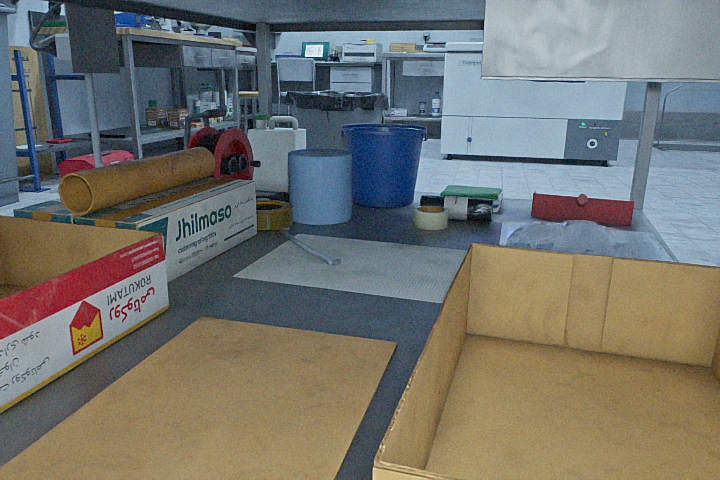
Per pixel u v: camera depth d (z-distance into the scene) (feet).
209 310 3.505
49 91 12.082
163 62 13.512
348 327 3.294
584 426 2.369
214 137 5.505
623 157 15.593
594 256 2.894
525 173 12.868
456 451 2.203
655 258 4.335
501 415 2.439
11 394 2.464
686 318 2.823
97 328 2.928
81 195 3.946
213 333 3.168
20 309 2.462
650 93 5.977
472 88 14.095
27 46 11.656
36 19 11.738
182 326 3.281
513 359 2.920
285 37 21.196
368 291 3.838
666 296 2.823
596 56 3.198
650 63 3.128
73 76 11.344
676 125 19.245
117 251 3.022
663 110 17.317
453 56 13.992
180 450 2.189
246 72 21.847
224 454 2.169
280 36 21.227
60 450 2.180
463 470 2.097
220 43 14.910
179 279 4.019
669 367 2.859
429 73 18.532
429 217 5.344
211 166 5.047
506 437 2.291
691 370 2.832
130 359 2.899
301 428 2.333
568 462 2.148
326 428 2.335
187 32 14.010
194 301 3.639
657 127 19.391
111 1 4.888
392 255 4.603
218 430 2.313
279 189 6.927
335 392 2.599
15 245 3.744
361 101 7.609
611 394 2.610
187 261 4.140
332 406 2.489
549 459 2.163
